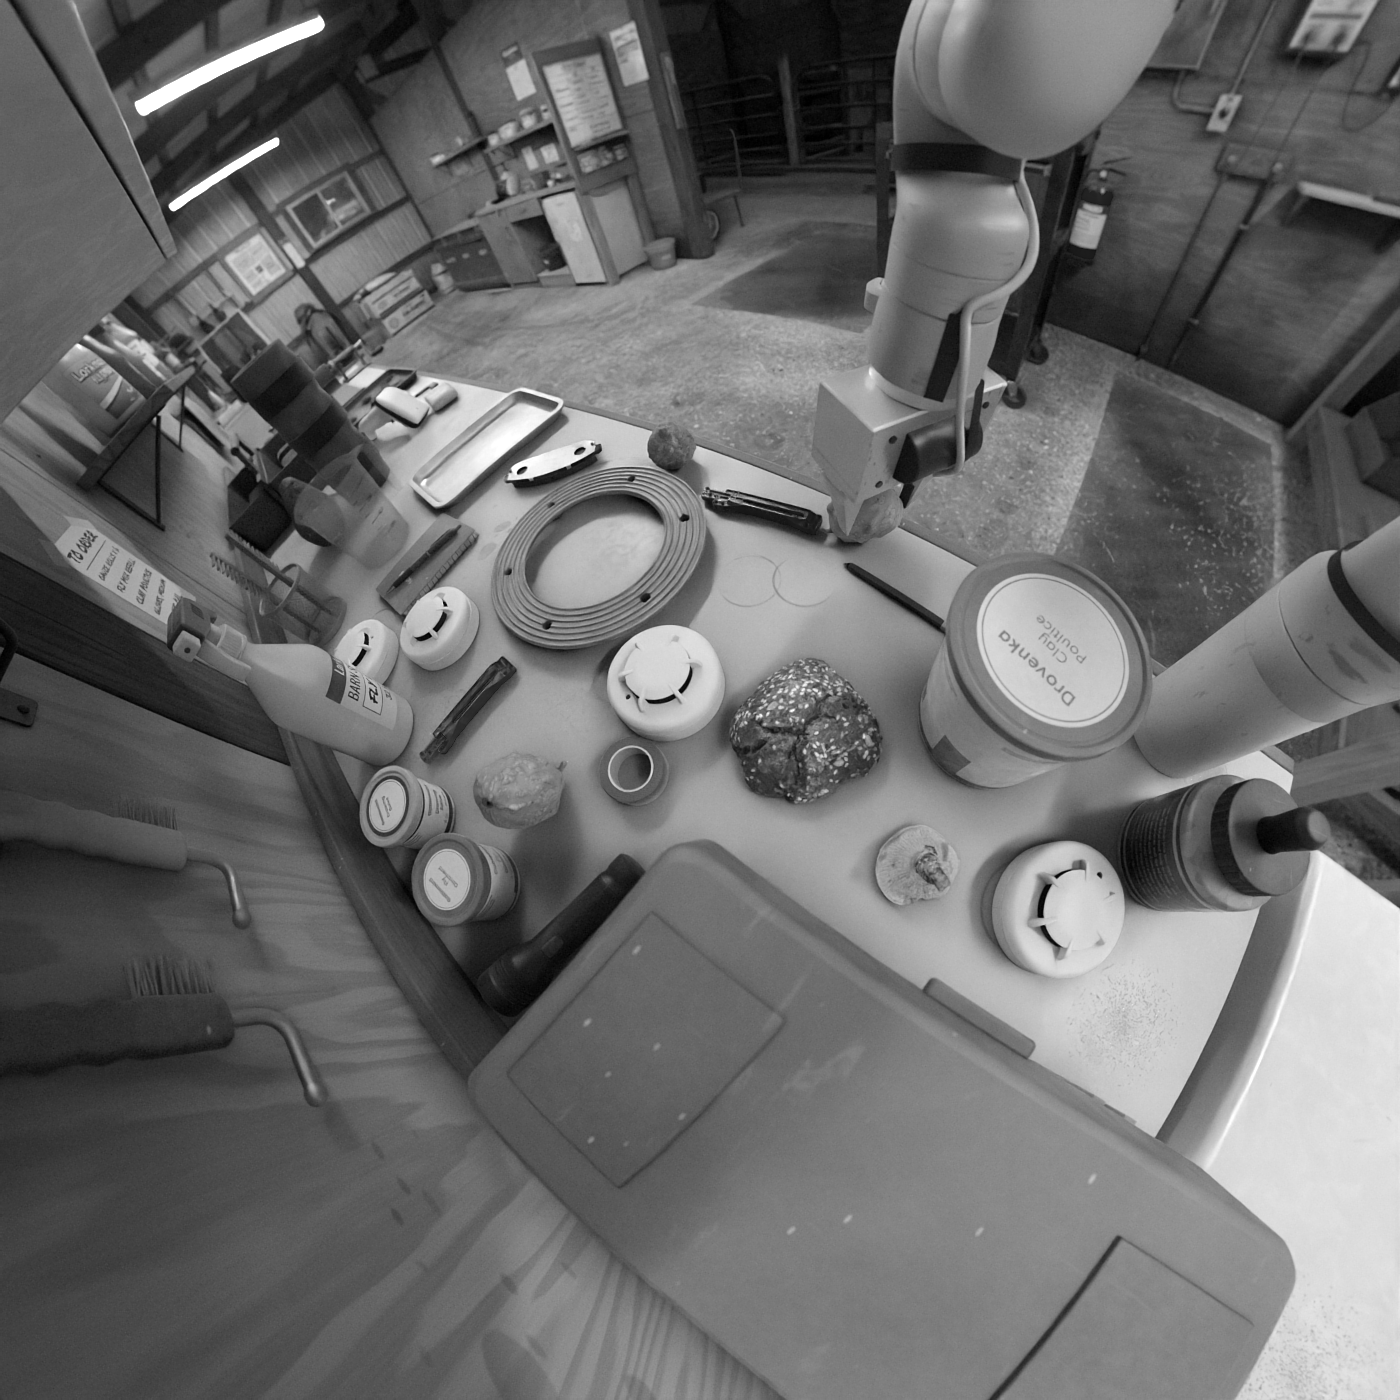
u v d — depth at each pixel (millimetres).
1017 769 249
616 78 1804
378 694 428
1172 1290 60
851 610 410
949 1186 107
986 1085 122
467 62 1985
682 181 2379
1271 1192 120
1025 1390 58
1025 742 208
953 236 140
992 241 135
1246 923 203
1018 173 124
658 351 2310
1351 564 104
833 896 315
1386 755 457
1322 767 614
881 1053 139
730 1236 115
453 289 4602
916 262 163
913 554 419
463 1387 75
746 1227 116
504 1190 180
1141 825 243
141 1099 91
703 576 464
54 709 174
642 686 375
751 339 2164
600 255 2813
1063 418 1488
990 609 244
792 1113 136
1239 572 1026
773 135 4026
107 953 122
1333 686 125
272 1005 185
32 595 198
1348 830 631
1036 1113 110
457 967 344
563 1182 136
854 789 345
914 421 246
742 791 366
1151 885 221
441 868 330
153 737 252
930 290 171
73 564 262
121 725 226
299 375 521
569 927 318
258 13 1097
